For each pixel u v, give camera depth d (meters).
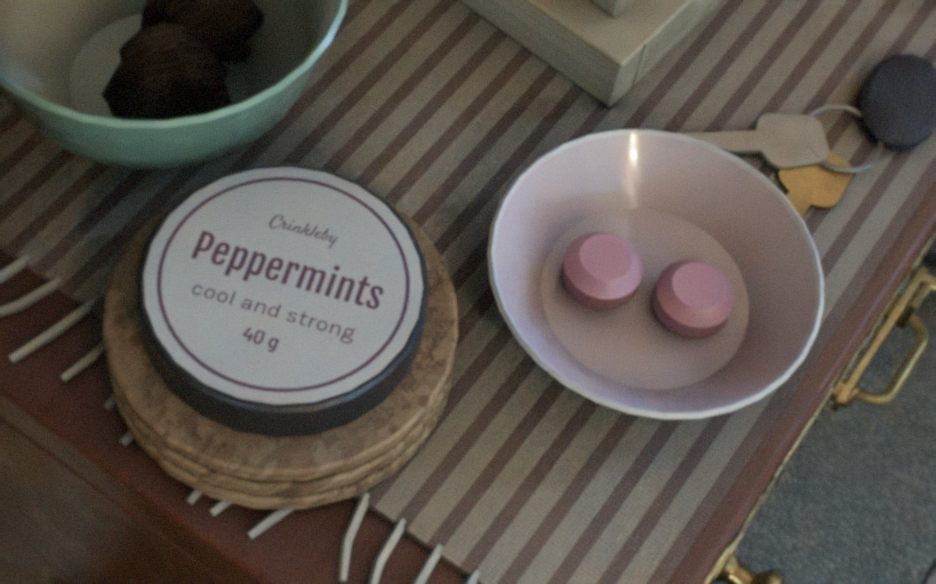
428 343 0.454
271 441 0.433
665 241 0.497
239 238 0.446
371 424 0.438
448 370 0.451
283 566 0.437
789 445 0.475
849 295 0.500
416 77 0.527
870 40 0.557
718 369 0.475
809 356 0.487
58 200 0.488
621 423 0.468
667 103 0.533
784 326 0.473
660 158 0.499
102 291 0.473
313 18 0.491
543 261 0.487
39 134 0.500
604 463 0.460
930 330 1.077
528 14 0.525
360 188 0.459
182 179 0.496
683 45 0.547
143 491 0.445
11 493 0.529
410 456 0.453
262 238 0.447
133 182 0.494
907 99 0.535
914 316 0.932
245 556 0.437
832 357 0.491
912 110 0.533
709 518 0.458
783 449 0.473
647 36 0.517
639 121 0.527
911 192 0.524
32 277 0.476
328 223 0.452
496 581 0.438
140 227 0.486
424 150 0.512
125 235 0.484
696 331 0.472
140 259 0.458
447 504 0.448
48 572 0.576
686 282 0.473
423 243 0.471
